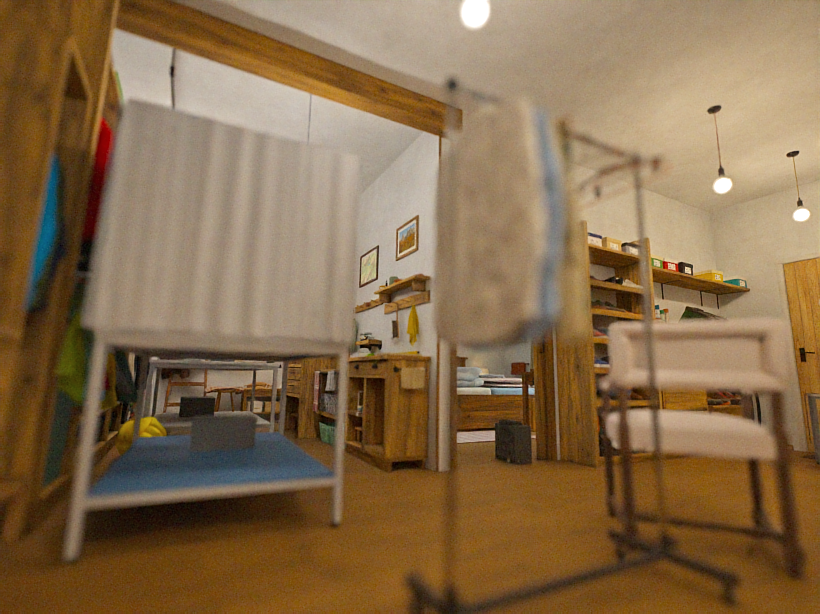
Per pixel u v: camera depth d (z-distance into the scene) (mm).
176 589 1312
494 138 1204
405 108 3173
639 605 1278
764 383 1566
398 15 2562
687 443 1645
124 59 2973
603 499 2423
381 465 3090
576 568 1521
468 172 1309
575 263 1065
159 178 1730
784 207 4718
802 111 3373
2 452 1708
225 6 2526
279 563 1509
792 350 4526
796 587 1415
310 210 2000
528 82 3113
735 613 1245
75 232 1963
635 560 1373
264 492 2414
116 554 1553
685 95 3216
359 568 1483
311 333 1928
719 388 1608
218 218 1820
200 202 1783
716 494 2588
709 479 2992
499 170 1171
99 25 2129
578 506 2277
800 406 4424
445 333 1338
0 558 1499
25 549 1579
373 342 4075
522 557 1606
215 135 1850
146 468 1941
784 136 3716
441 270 1399
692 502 2402
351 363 3786
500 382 6097
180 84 3218
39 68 1597
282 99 3367
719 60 2861
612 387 1959
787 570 1504
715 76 3011
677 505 2336
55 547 1602
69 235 1922
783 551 1521
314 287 1965
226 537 1737
